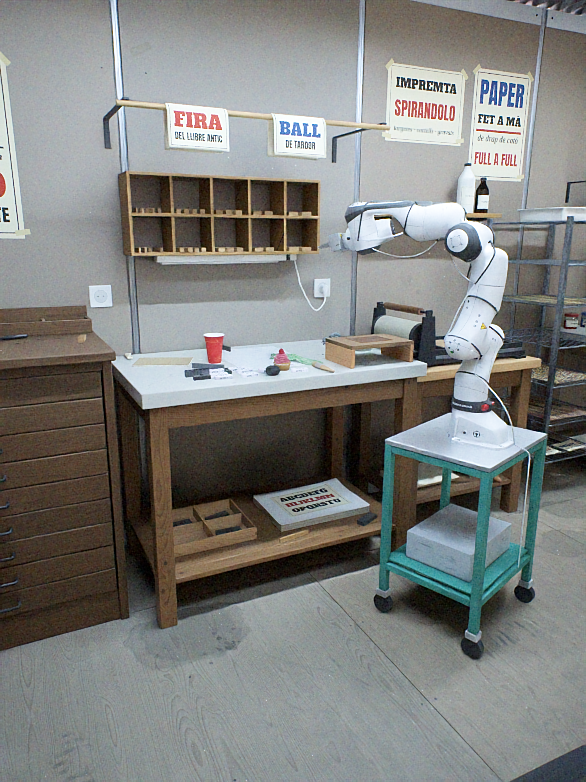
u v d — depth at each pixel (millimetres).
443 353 2651
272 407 2101
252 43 2419
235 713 1739
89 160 2258
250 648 2008
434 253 3038
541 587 2363
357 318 2928
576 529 2830
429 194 2945
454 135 2927
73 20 2138
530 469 3549
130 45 2232
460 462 1860
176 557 2223
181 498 2739
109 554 2077
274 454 2900
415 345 2573
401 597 2291
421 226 1968
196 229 2474
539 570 2482
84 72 2187
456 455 1896
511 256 3262
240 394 1998
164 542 2028
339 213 2757
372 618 2165
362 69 2651
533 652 1998
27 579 1974
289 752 1610
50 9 2101
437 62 2799
